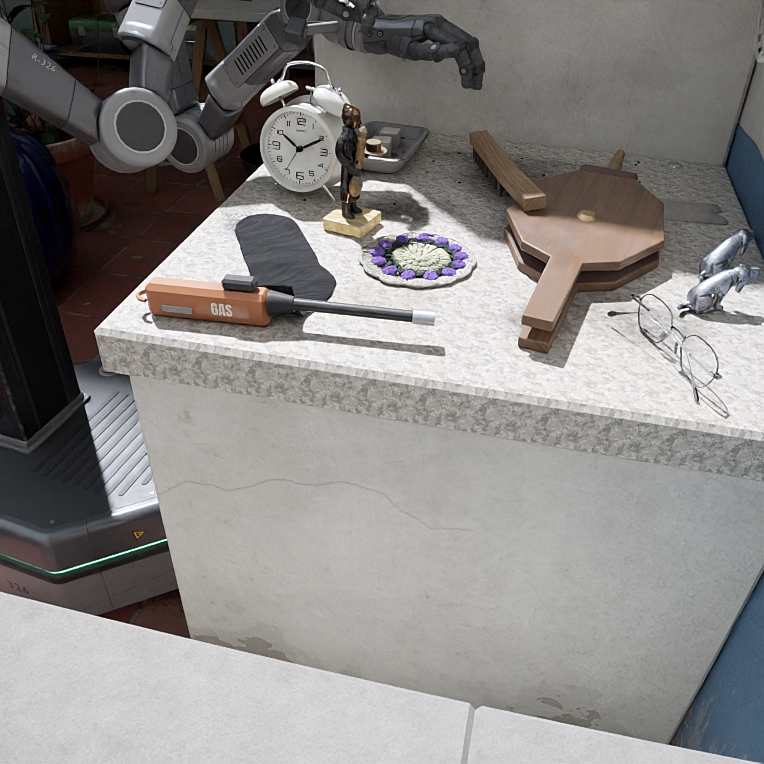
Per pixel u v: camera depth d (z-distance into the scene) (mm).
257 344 640
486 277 748
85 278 2326
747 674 670
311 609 853
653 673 782
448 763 433
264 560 818
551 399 590
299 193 907
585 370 622
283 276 732
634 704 823
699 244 825
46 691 461
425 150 1042
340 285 727
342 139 766
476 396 600
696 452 582
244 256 764
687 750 443
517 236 760
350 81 1093
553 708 862
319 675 477
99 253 2464
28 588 1261
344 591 818
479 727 451
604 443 598
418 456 673
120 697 460
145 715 451
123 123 828
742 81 971
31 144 2021
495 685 860
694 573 681
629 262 725
